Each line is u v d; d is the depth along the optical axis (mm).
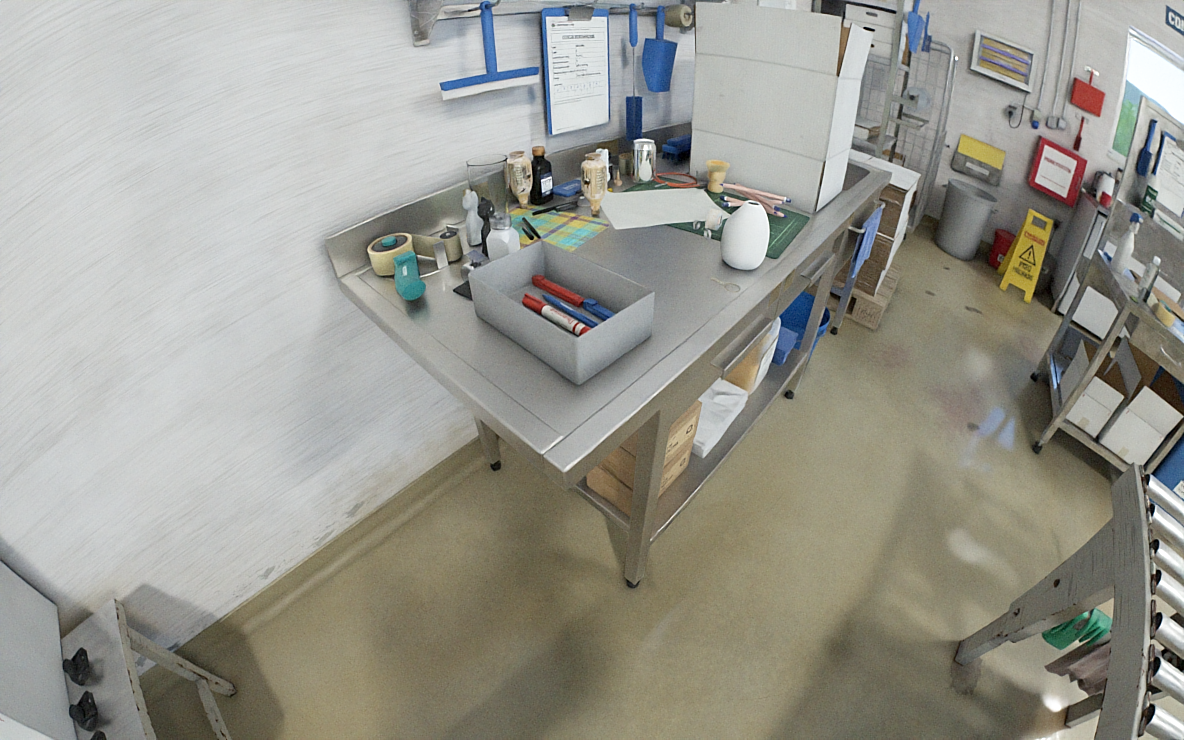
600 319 684
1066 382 1258
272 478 923
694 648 998
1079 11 1111
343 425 1033
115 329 528
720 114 1049
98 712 346
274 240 724
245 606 960
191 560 794
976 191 2518
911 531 1167
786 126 946
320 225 784
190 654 834
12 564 372
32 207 320
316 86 639
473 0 756
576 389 576
